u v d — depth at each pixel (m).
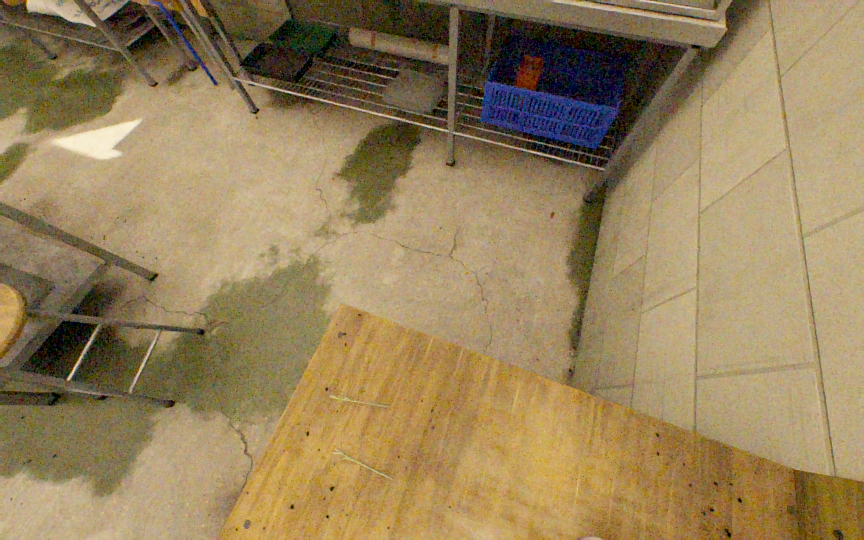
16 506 1.131
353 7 1.884
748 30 0.850
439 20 1.775
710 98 0.929
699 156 0.884
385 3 1.797
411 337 0.476
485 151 1.813
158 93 2.112
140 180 1.783
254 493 0.396
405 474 0.400
